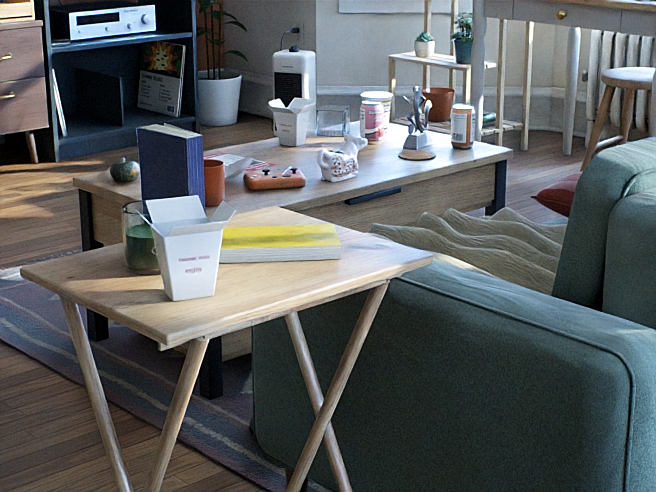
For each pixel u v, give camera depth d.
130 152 5.331
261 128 5.774
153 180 1.882
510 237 2.460
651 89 4.385
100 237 3.173
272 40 5.885
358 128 3.714
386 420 2.060
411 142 3.446
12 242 4.125
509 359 1.822
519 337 1.806
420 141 3.454
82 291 1.713
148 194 1.898
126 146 5.412
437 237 2.454
